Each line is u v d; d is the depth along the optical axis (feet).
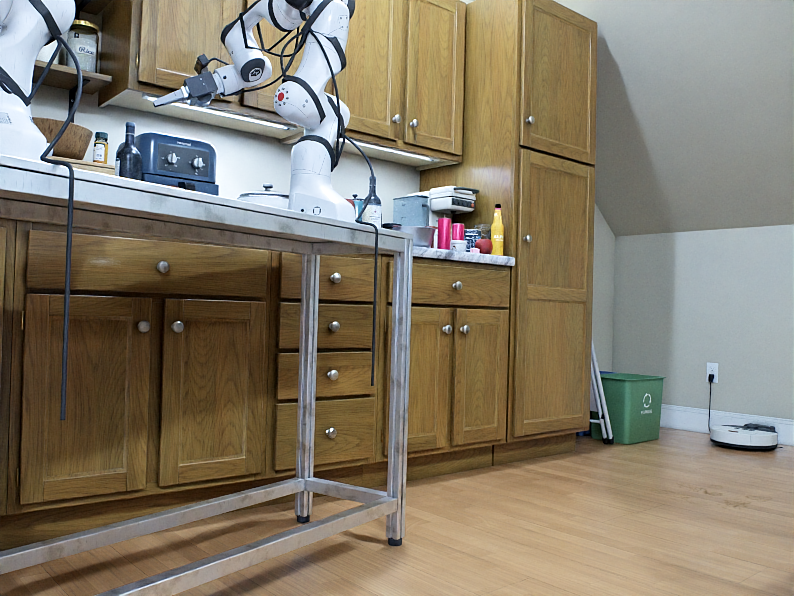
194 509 6.057
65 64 8.079
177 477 6.815
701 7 10.458
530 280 10.305
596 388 12.003
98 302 6.331
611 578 5.898
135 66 7.604
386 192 11.210
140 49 7.572
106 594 4.162
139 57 7.576
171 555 6.151
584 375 11.149
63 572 5.654
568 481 9.389
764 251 12.990
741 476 9.902
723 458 11.185
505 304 9.916
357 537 6.822
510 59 10.259
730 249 13.474
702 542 6.905
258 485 7.751
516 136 10.169
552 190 10.639
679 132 12.412
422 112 10.274
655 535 7.107
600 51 11.990
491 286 9.726
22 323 5.959
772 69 10.608
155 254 6.672
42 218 4.917
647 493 8.830
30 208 4.845
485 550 6.543
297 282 7.698
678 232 14.293
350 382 8.167
